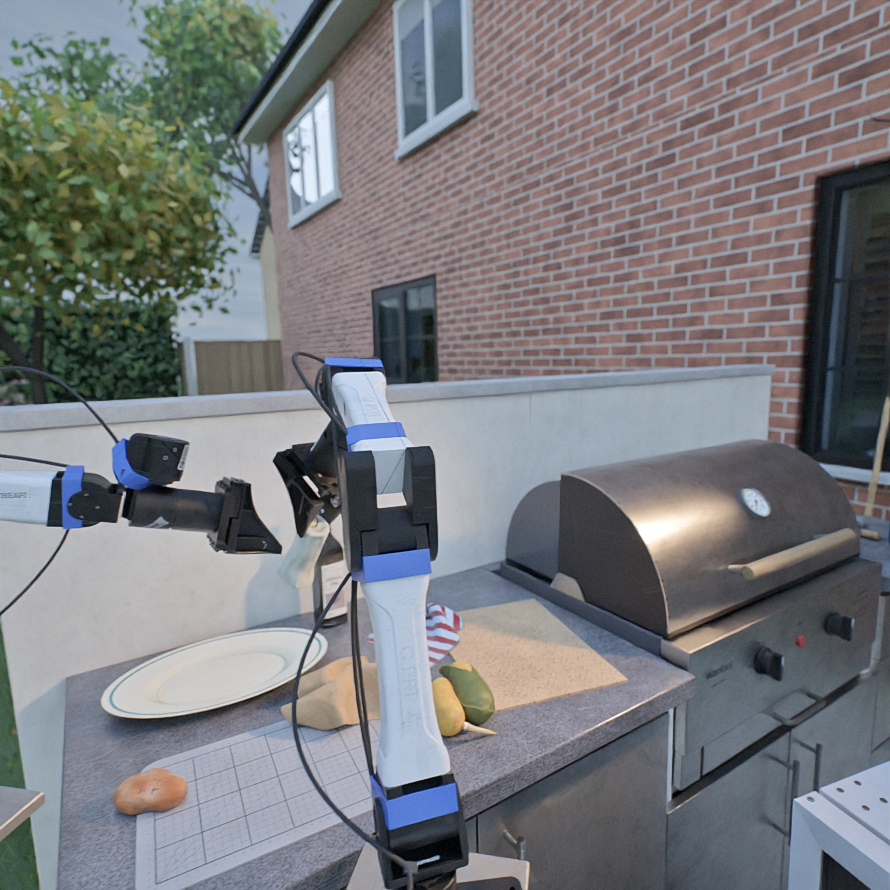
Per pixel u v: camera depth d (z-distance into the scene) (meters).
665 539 1.119
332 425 0.697
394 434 0.605
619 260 3.612
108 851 0.688
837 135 2.551
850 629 1.282
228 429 1.174
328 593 1.209
